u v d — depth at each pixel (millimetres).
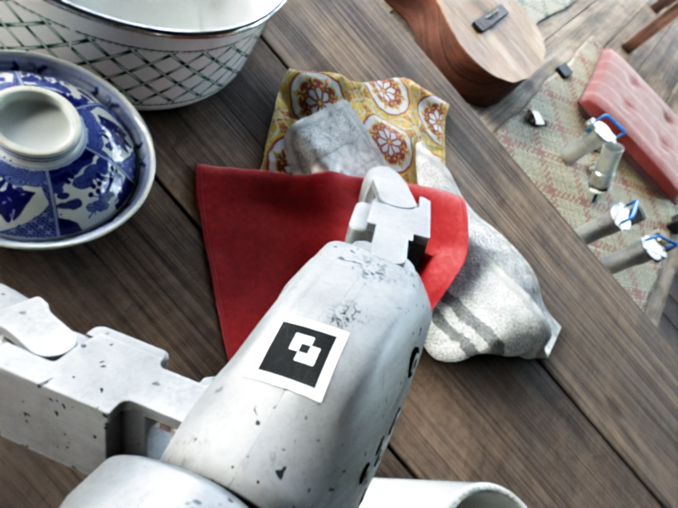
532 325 417
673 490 488
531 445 423
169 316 320
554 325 493
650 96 1544
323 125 419
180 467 99
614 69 1505
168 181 357
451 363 416
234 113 410
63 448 128
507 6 1260
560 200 1191
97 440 122
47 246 242
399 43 563
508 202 544
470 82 1120
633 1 2061
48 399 121
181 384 128
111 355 132
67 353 129
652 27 1708
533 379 455
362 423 108
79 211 255
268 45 462
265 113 426
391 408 120
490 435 406
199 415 105
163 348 310
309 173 412
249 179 379
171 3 421
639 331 568
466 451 389
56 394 119
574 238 578
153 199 346
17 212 240
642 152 1391
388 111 490
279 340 114
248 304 347
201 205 359
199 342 323
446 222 409
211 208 361
